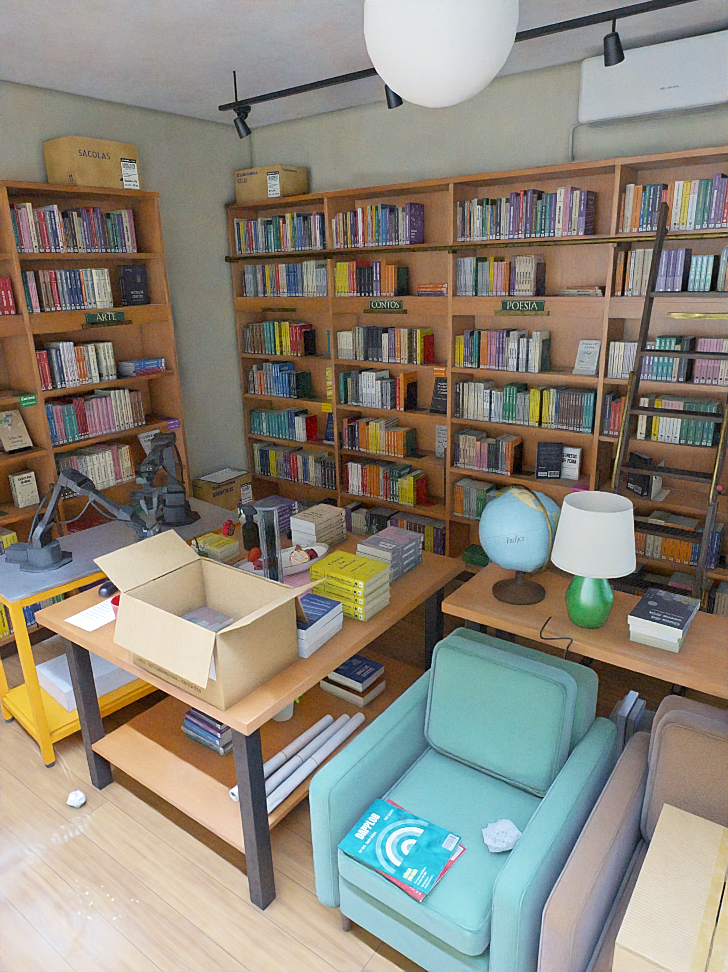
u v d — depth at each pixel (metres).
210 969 1.911
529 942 1.535
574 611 2.126
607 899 1.600
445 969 1.700
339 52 3.051
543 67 3.374
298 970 1.901
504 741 1.955
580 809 1.738
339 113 4.162
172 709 2.721
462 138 3.739
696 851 1.453
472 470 3.968
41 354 3.421
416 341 3.975
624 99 3.037
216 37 2.805
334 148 4.253
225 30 2.727
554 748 1.888
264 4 2.475
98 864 2.267
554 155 3.472
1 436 3.413
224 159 4.480
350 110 4.111
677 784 1.668
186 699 1.911
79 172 3.390
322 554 2.729
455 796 1.958
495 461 3.870
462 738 2.026
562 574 3.918
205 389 4.677
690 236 2.881
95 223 3.542
